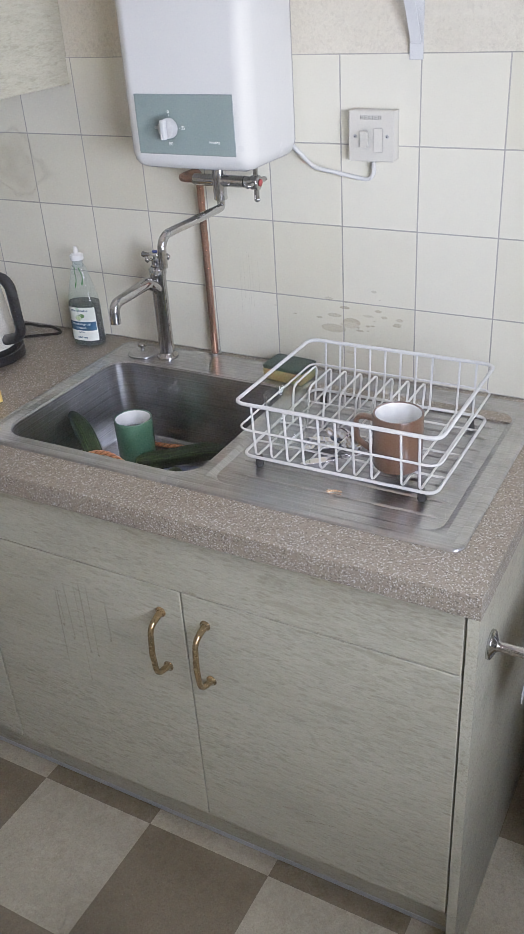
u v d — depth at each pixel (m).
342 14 1.515
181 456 1.848
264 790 1.685
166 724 1.737
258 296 1.857
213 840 1.938
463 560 1.253
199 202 1.785
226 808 1.776
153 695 1.712
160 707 1.720
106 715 1.826
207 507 1.414
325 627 1.400
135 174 1.860
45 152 1.945
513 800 1.982
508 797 1.926
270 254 1.796
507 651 1.324
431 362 1.738
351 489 1.443
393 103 1.539
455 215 1.579
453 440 1.565
